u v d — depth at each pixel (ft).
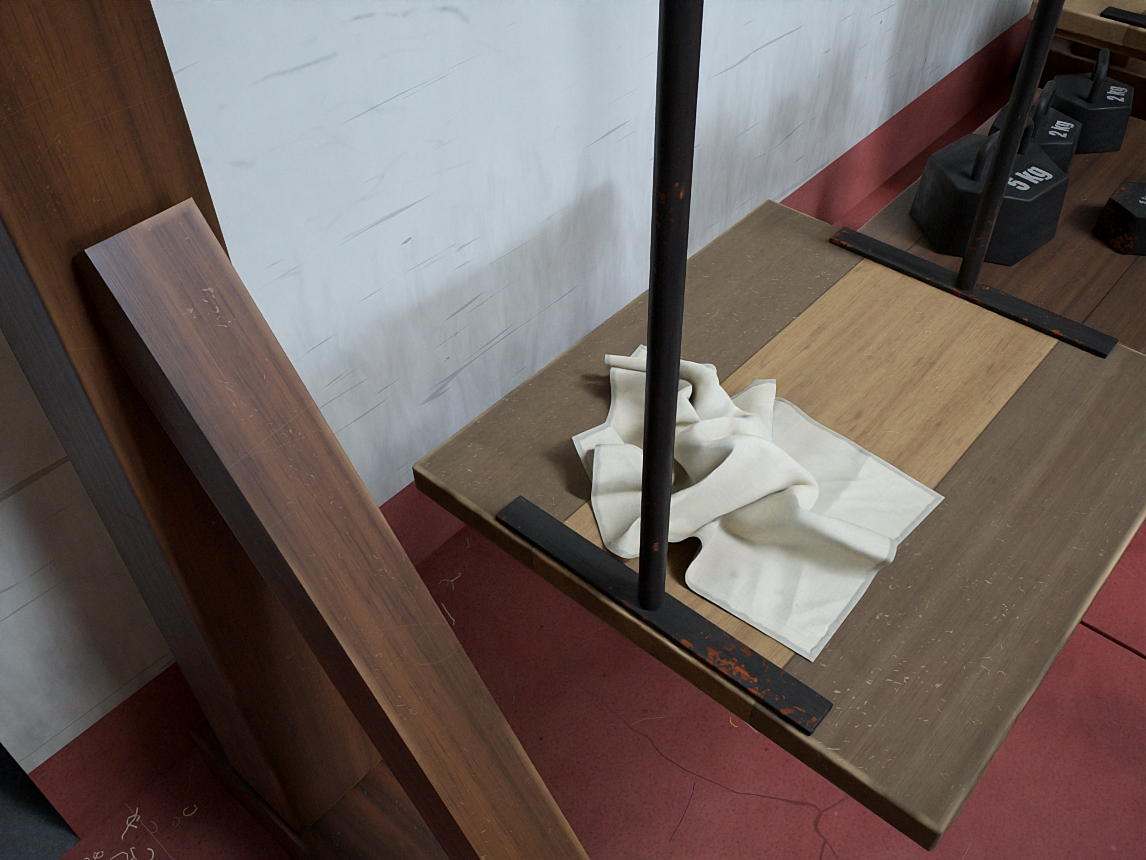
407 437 3.260
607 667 3.333
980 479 2.290
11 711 2.549
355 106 2.497
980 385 2.505
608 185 3.463
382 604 1.681
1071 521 2.200
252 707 2.268
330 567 1.626
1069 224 3.322
